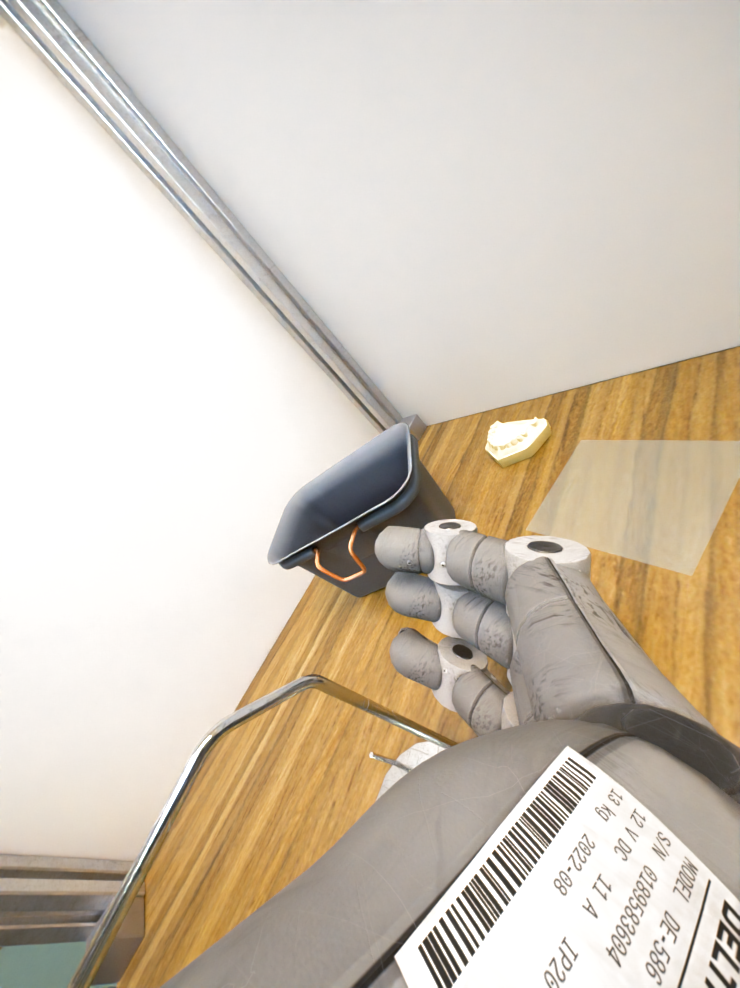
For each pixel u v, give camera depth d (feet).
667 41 0.659
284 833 0.988
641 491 0.908
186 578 1.420
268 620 1.635
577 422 1.219
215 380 1.513
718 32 0.629
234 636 1.535
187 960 0.950
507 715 0.413
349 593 1.496
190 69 1.094
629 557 0.827
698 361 1.043
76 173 1.238
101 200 1.280
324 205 1.235
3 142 1.127
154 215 1.385
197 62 1.069
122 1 1.039
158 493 1.366
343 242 1.316
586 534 0.935
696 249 0.865
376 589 1.349
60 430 1.189
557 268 1.042
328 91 0.966
